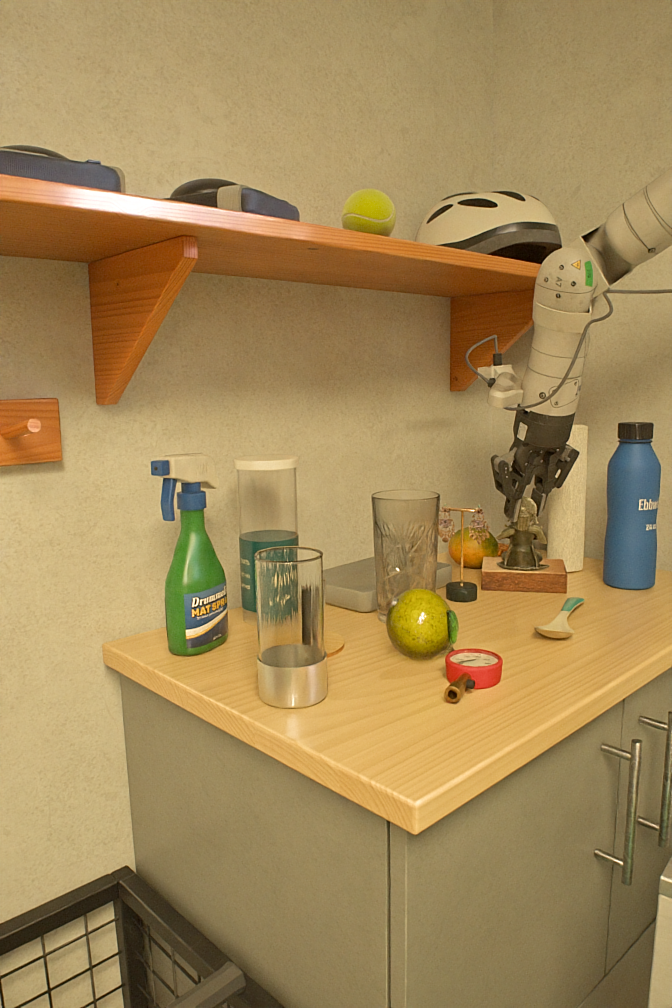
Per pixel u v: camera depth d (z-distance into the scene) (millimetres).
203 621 836
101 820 925
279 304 1036
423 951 610
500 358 1065
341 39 1061
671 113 1099
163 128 886
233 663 814
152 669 802
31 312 803
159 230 673
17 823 850
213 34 918
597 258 863
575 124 1211
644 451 1034
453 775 572
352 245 793
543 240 1040
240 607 1019
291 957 712
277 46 986
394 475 1236
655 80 1109
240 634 909
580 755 766
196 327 948
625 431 1041
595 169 1198
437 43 1201
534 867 725
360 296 1140
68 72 800
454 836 622
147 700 860
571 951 809
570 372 918
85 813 909
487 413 1397
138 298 766
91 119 824
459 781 569
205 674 784
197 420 964
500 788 664
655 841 944
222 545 1012
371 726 659
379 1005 623
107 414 878
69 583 866
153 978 901
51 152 646
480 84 1288
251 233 703
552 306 877
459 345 1283
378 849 599
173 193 772
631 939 929
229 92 943
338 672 784
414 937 599
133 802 924
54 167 605
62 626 866
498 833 671
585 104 1194
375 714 682
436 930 619
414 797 543
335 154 1077
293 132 1020
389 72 1134
